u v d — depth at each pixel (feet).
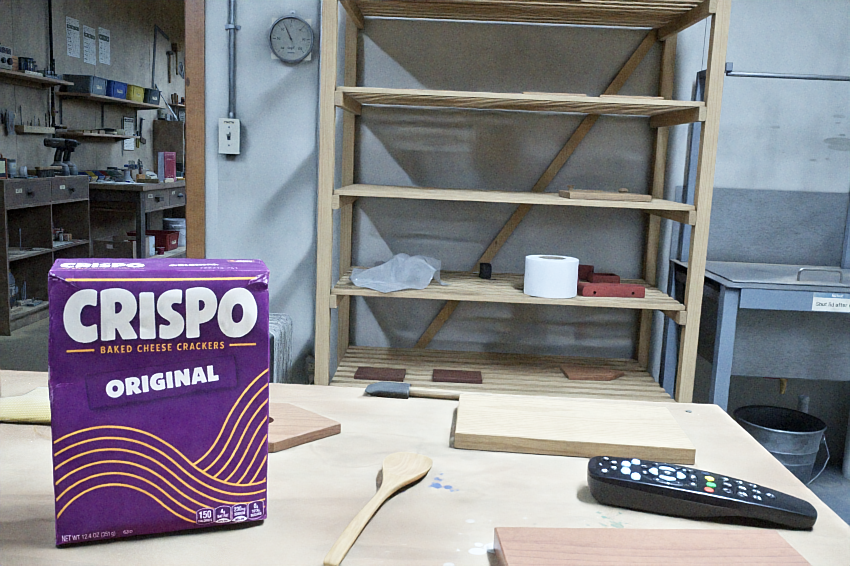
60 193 17.526
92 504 2.005
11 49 17.063
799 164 8.896
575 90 8.828
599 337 9.260
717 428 3.154
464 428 2.839
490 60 8.799
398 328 9.300
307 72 8.867
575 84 8.818
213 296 2.019
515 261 9.144
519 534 2.055
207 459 2.081
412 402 3.316
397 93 7.188
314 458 2.668
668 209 7.294
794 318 7.496
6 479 2.401
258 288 2.065
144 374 2.017
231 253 9.208
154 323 1.992
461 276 8.650
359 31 8.784
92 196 19.313
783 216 8.971
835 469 9.154
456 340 9.306
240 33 8.818
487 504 2.372
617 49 8.749
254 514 2.152
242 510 2.134
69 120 19.827
